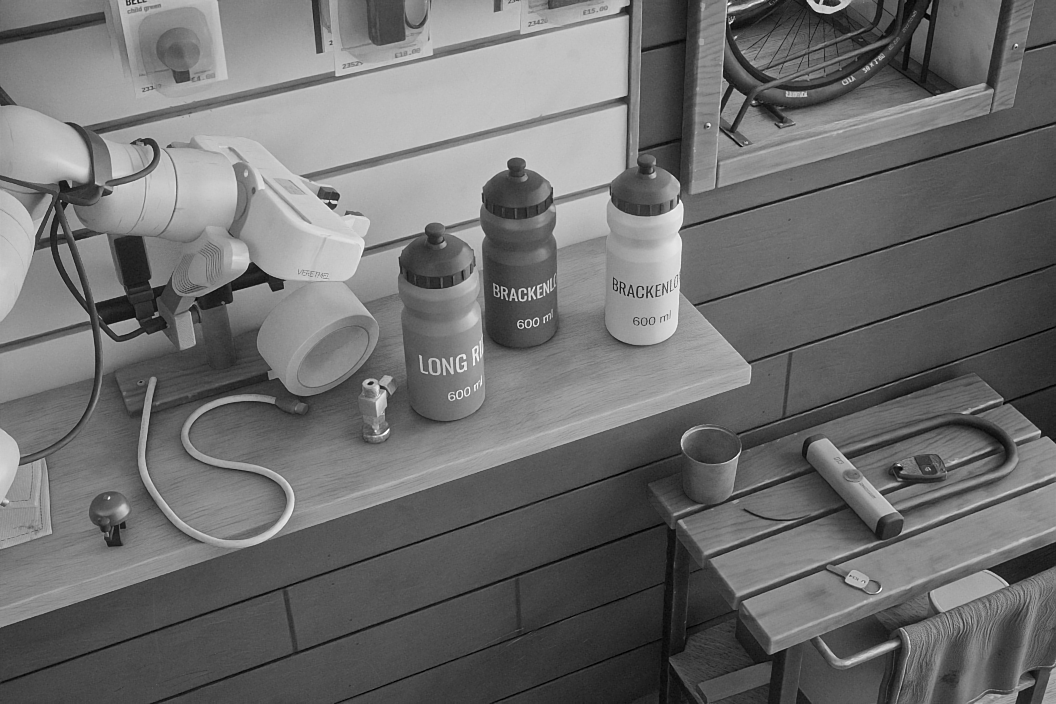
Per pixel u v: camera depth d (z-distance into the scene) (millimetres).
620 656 2087
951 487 1820
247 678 1781
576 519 1878
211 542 1233
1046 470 1869
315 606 1763
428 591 1834
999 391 2118
